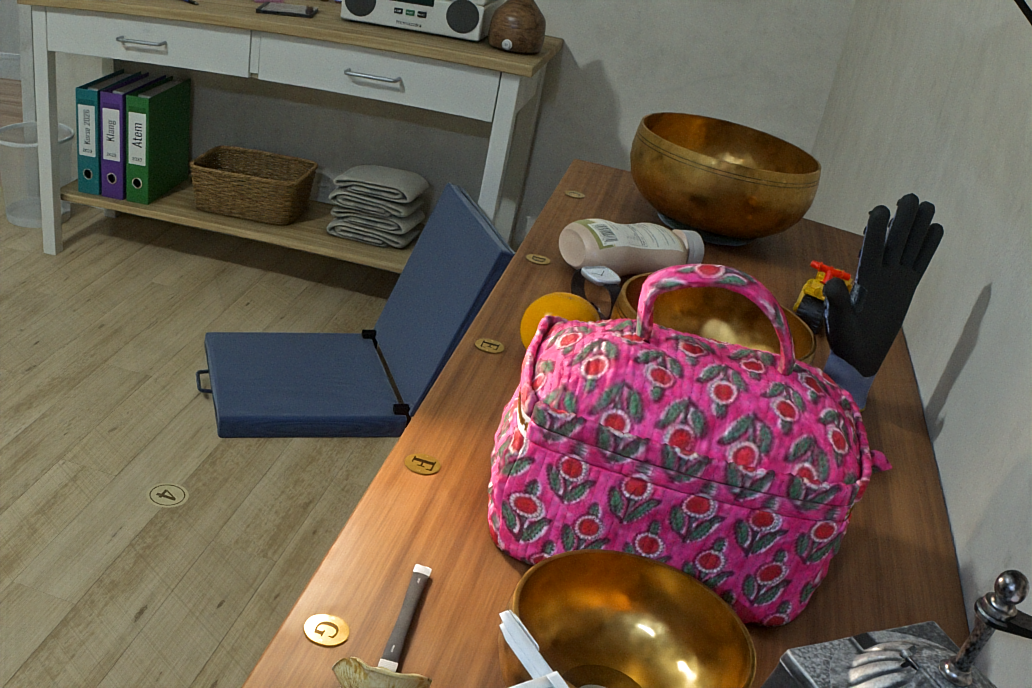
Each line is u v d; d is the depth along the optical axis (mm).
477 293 2101
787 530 628
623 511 661
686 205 1210
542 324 729
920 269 855
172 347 2616
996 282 830
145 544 1998
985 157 923
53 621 1821
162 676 1732
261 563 1971
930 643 489
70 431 2293
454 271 2224
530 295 1092
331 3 2555
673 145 1184
